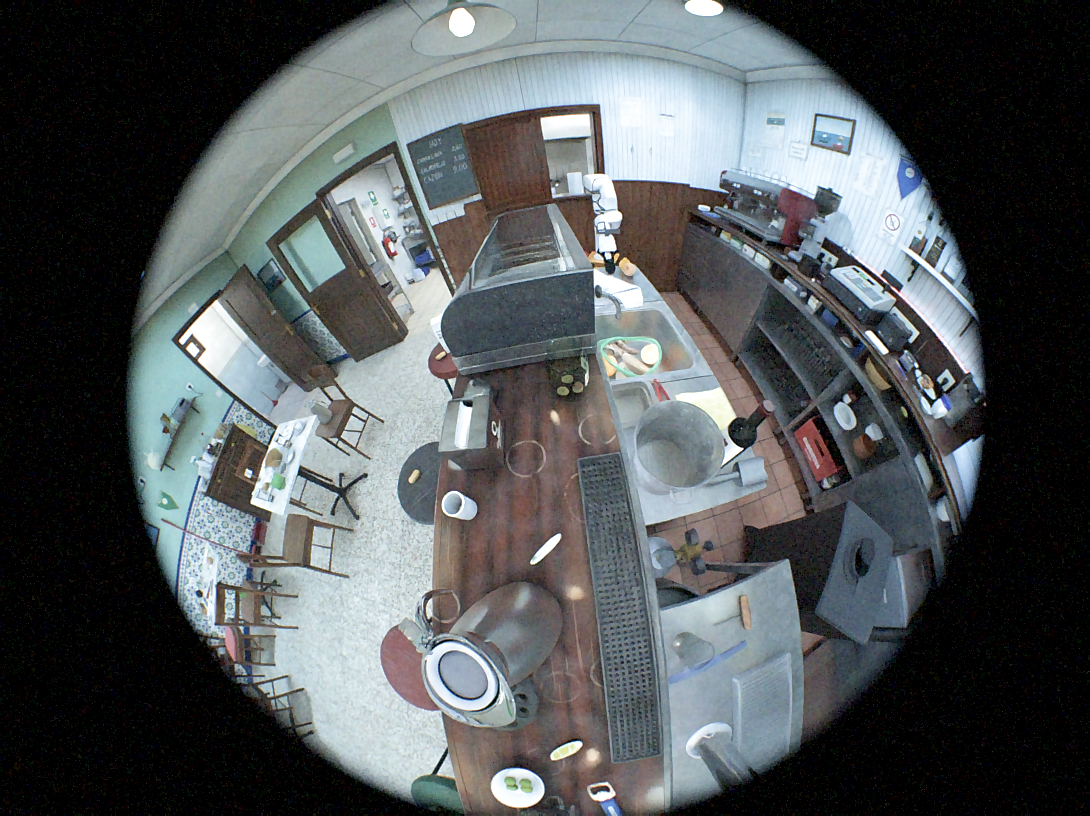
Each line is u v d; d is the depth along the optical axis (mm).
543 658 174
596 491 403
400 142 1015
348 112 583
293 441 1002
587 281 428
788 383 1427
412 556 1224
